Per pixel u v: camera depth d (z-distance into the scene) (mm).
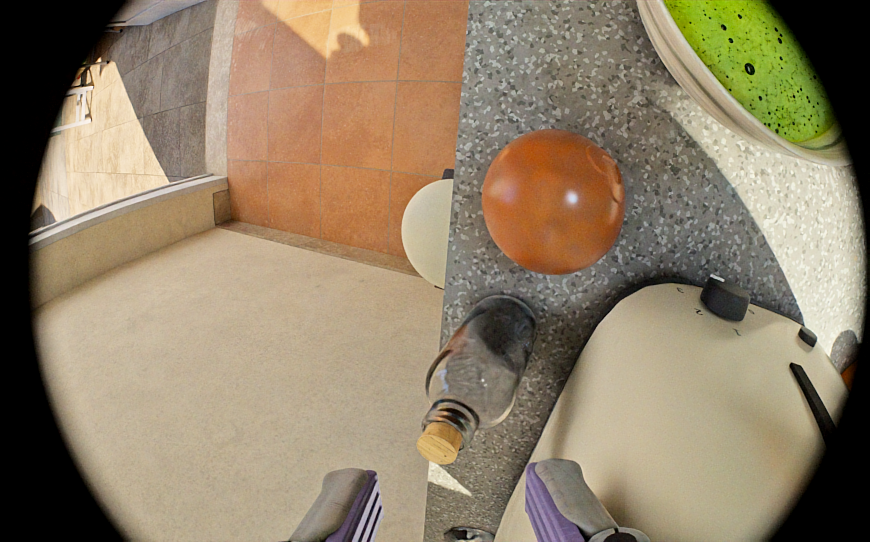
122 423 453
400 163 1189
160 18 1382
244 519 380
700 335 111
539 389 219
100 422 428
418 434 599
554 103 163
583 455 105
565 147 125
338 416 615
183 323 794
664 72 137
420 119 1114
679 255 164
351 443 561
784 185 127
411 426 615
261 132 1357
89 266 893
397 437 587
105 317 732
